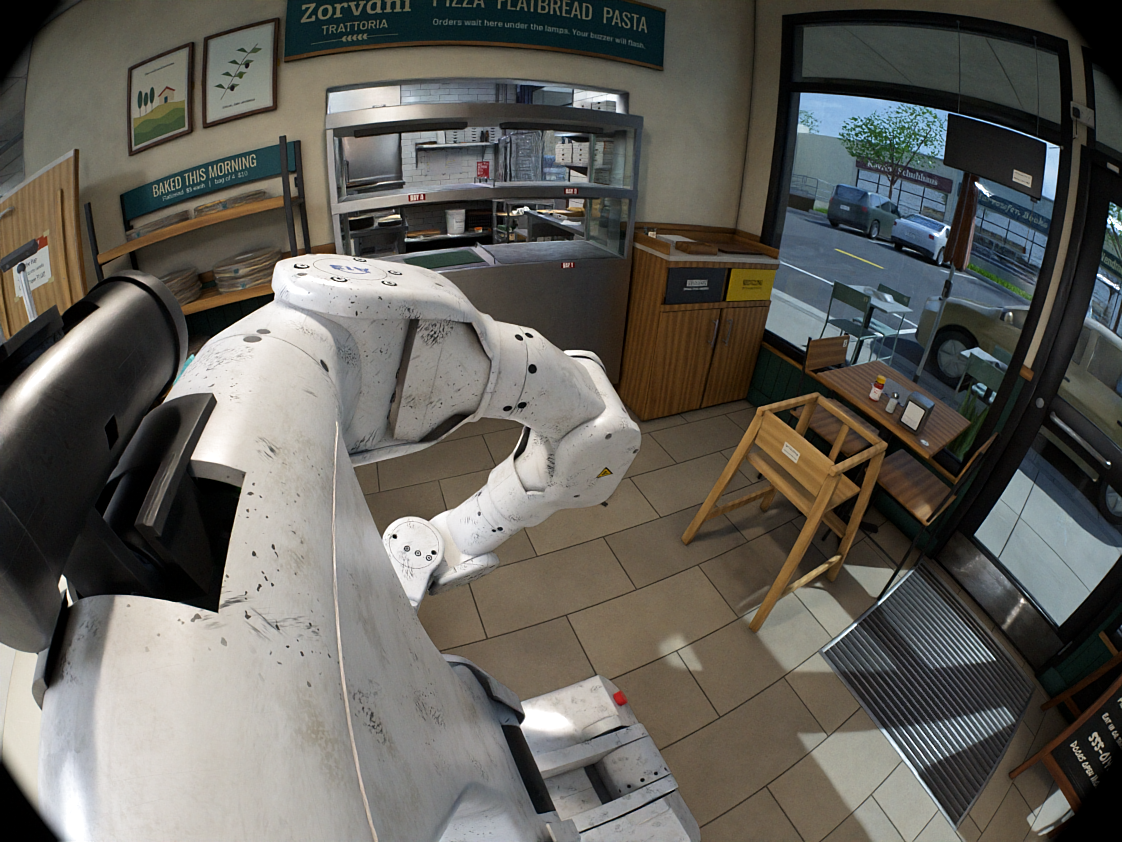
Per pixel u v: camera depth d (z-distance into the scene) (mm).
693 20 1639
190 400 116
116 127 882
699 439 2421
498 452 2262
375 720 99
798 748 985
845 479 1354
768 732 1055
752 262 2186
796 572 1618
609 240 2387
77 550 53
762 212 2295
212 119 1142
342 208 1529
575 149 3416
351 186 2952
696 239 2463
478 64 1514
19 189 534
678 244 2118
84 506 50
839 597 1486
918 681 1080
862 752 912
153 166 1111
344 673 95
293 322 206
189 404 114
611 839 590
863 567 1605
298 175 1473
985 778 608
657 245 2042
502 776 246
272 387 152
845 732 994
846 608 1435
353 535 160
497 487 520
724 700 1176
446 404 332
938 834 523
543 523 1861
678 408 2584
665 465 2218
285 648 79
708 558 1705
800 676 1214
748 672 1256
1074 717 519
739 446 1464
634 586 1594
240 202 1232
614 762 763
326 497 144
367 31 1218
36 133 553
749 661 1293
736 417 2634
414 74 1441
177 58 865
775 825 774
